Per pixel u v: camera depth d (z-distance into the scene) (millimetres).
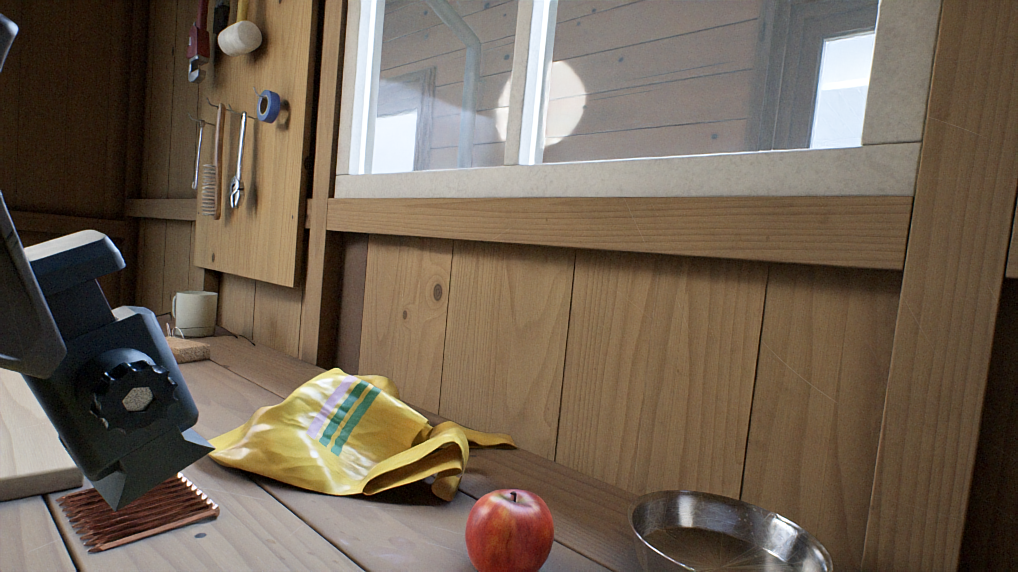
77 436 219
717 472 572
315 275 1054
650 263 627
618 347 654
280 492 513
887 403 441
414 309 913
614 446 656
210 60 1386
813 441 513
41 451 502
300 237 1080
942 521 417
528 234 697
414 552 433
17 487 454
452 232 793
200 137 1334
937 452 419
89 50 1862
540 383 731
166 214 1659
